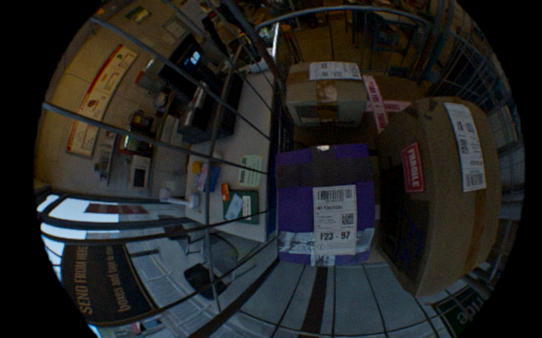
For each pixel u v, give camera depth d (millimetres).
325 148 225
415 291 63
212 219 642
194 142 762
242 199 569
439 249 62
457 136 64
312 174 225
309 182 225
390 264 152
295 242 216
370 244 169
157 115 1475
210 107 630
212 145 173
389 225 191
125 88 874
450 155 72
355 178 197
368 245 170
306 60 1634
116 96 773
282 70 817
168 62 84
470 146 51
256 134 611
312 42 1662
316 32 1678
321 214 205
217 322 108
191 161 792
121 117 946
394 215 178
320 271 433
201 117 580
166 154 1437
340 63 222
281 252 224
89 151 517
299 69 260
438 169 81
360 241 176
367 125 294
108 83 556
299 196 227
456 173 66
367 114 297
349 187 196
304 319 196
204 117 599
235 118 676
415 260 89
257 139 604
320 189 213
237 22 396
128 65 749
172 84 370
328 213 201
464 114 54
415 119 111
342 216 192
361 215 183
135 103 1117
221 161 183
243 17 181
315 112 266
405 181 146
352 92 207
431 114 89
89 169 533
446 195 71
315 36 1666
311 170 227
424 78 238
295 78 260
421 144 106
